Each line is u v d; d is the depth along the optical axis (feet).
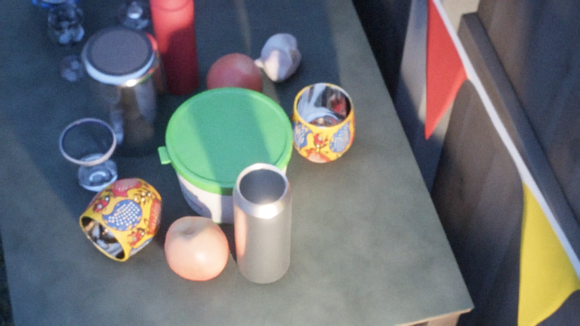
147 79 3.848
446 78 3.646
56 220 4.009
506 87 3.896
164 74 3.979
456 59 3.500
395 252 3.969
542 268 3.155
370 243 3.987
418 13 4.333
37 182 4.098
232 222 3.981
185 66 4.180
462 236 4.925
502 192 4.261
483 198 4.501
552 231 3.015
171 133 3.823
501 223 4.357
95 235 3.911
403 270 3.928
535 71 3.667
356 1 5.893
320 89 4.057
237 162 3.765
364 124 4.284
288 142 3.813
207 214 3.961
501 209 4.318
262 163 3.766
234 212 3.546
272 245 3.615
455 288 3.893
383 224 4.033
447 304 3.857
